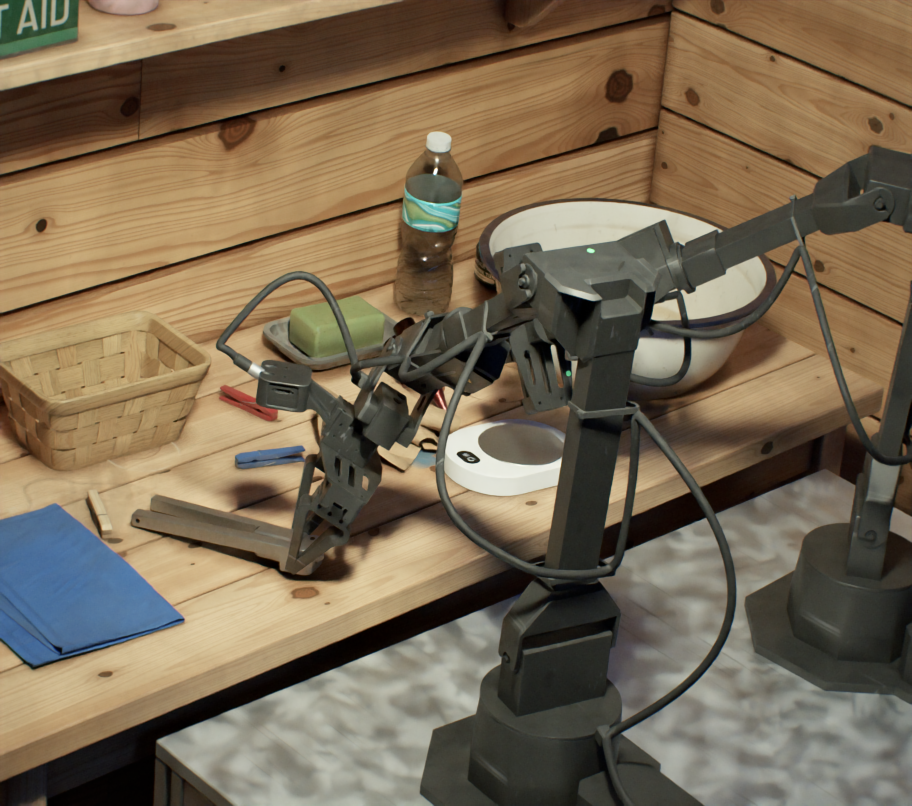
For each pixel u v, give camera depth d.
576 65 3.176
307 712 2.373
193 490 2.601
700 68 3.251
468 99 3.063
